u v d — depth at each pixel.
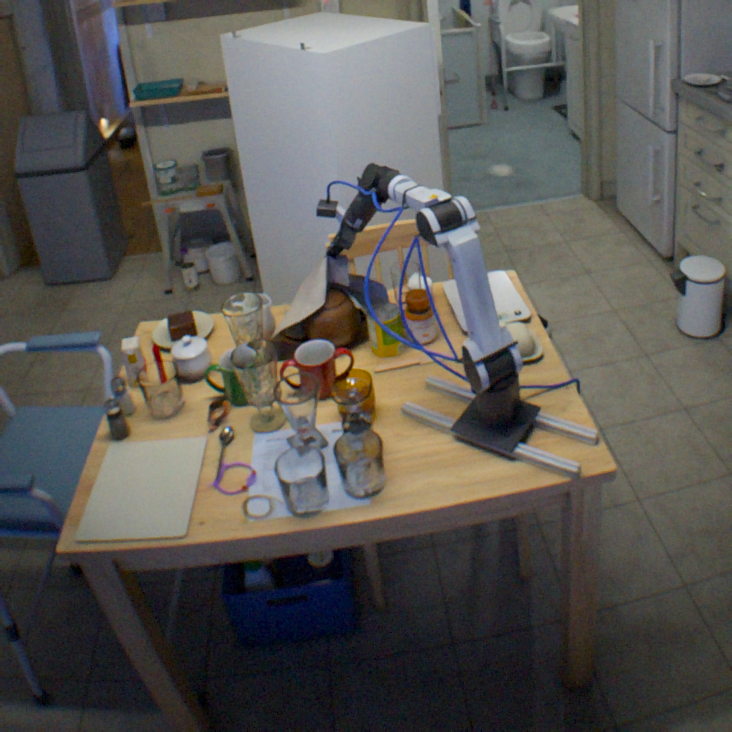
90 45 5.091
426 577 1.645
